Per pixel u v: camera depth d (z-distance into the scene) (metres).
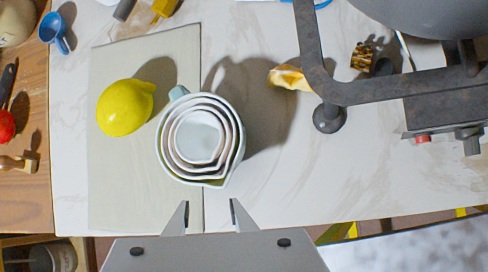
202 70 0.574
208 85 0.568
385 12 0.315
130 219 0.587
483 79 0.345
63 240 1.624
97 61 0.639
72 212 0.633
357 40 0.502
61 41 0.661
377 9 0.319
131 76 0.613
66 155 0.648
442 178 0.450
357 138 0.491
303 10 0.414
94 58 0.642
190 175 0.490
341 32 0.510
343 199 0.490
